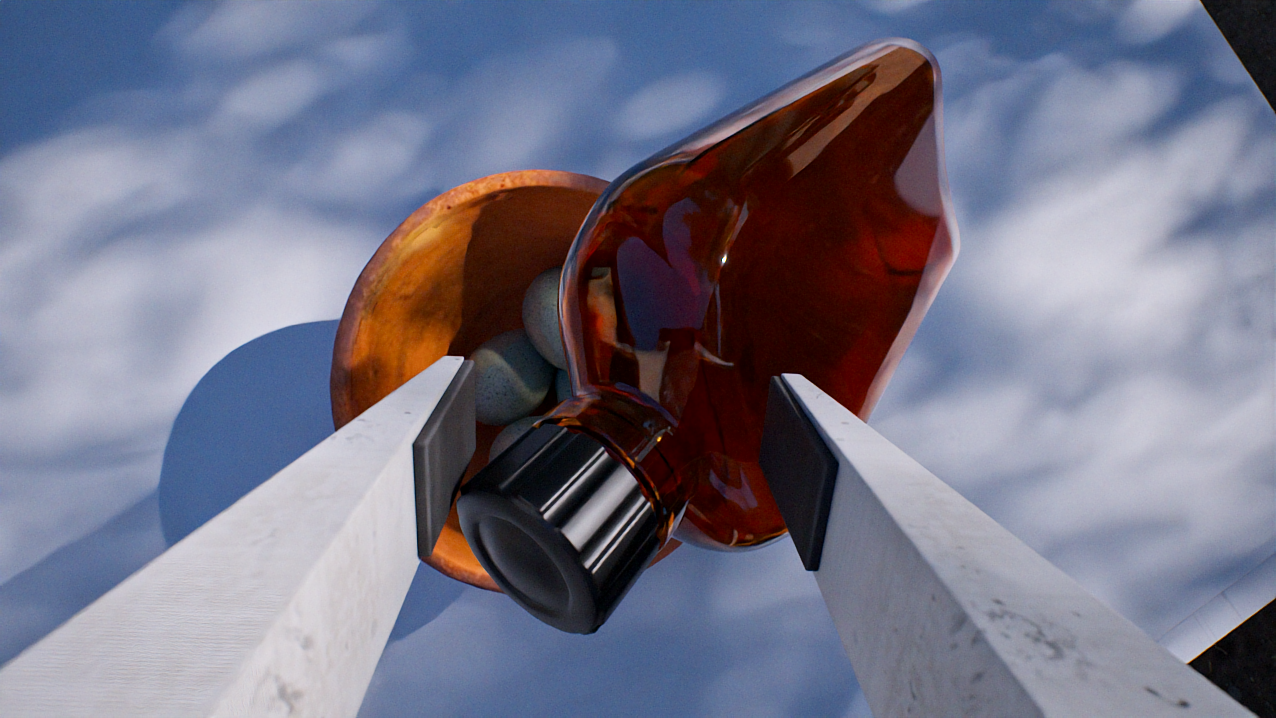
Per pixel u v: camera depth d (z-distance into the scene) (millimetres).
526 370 420
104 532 465
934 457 495
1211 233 514
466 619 474
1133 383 505
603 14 498
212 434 471
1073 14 516
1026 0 515
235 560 57
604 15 498
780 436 109
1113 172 512
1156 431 504
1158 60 518
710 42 501
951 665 59
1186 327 509
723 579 484
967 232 504
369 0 491
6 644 459
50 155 475
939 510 74
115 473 467
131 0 482
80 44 479
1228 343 510
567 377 430
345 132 485
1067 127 512
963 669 57
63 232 473
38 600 461
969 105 509
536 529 93
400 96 488
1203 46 520
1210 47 520
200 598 52
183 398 472
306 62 486
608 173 493
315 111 485
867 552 77
